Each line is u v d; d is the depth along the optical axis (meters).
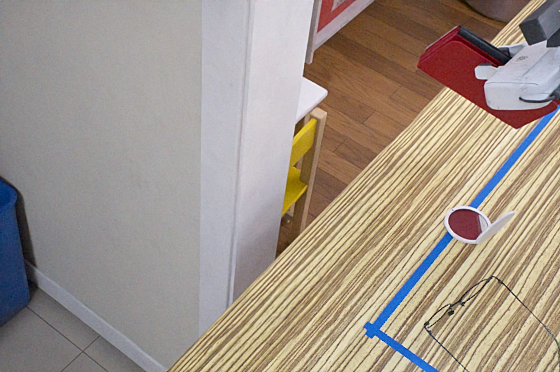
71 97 1.211
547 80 0.918
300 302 1.029
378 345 0.997
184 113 1.031
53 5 1.073
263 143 1.033
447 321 1.029
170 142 1.103
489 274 1.084
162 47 0.969
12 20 1.175
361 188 1.170
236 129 0.958
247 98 0.918
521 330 1.030
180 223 1.244
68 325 1.877
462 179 1.199
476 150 1.243
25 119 1.375
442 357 0.993
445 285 1.066
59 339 1.852
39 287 1.940
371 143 2.362
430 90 2.542
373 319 1.021
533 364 0.999
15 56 1.244
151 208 1.277
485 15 2.816
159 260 1.390
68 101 1.226
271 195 1.172
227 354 0.971
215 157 1.030
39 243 1.755
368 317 1.023
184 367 0.956
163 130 1.095
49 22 1.109
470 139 1.258
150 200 1.261
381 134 2.391
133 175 1.244
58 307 1.907
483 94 1.086
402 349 0.996
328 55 2.620
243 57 0.865
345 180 2.254
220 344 0.980
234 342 0.983
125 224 1.386
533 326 1.035
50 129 1.335
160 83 1.023
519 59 0.983
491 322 1.034
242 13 0.817
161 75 1.010
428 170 1.206
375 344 0.997
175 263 1.353
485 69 1.016
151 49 0.987
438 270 1.082
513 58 0.992
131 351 1.789
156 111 1.074
